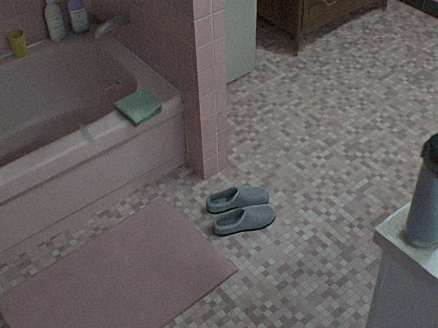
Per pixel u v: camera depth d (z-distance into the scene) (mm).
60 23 2634
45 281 2161
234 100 2972
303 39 3392
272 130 2793
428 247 1246
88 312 2065
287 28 3177
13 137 2667
